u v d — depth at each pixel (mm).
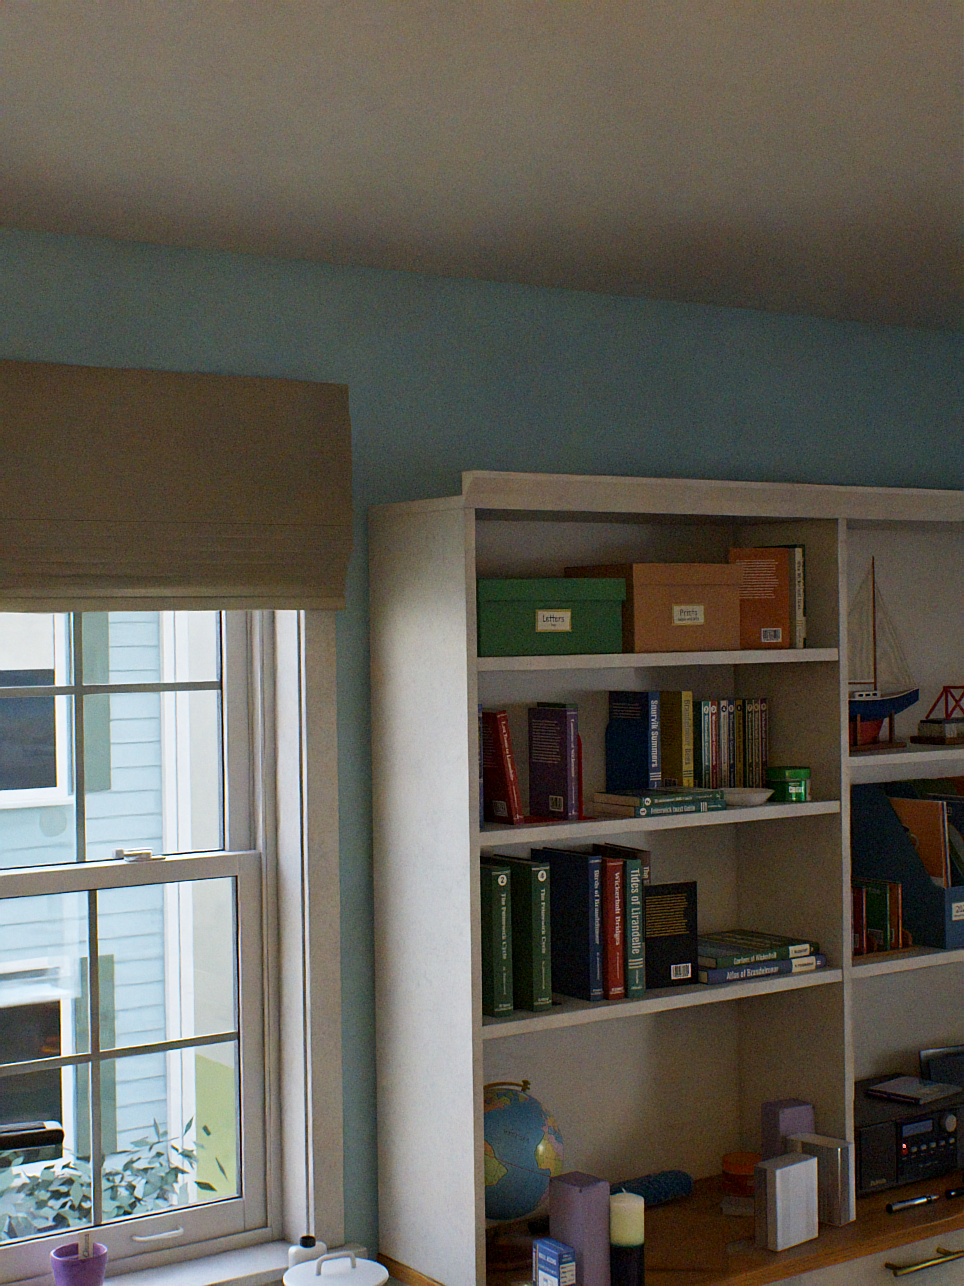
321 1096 3117
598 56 2020
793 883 3493
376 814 3157
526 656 3001
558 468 3412
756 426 3684
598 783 3431
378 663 3143
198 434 2951
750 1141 3600
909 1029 3888
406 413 3230
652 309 3536
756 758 3485
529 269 3230
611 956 3139
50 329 2869
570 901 3171
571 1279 2872
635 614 3184
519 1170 3037
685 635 3241
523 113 2242
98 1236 3011
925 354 3953
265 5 1839
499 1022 2978
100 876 3013
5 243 2830
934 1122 3523
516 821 3047
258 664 3182
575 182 2597
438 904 3007
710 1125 3582
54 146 2364
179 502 2932
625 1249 2951
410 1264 3094
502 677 3311
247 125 2278
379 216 2795
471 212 2776
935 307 3686
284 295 3096
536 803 3173
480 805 3010
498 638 3011
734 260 3175
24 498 2791
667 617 3220
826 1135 3434
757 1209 3176
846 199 2726
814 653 3356
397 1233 3125
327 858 3123
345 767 3161
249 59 2013
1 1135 2598
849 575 3791
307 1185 3120
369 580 3162
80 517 2841
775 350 3713
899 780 3849
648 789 3288
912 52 2022
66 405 2829
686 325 3583
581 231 2922
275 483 3027
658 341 3545
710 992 3218
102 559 2870
